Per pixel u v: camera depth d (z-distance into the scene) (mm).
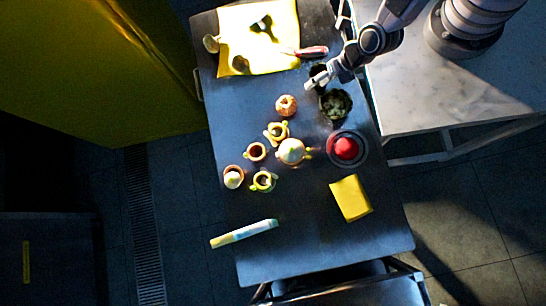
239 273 740
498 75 736
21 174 1972
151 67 1065
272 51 867
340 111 787
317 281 1006
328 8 868
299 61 843
